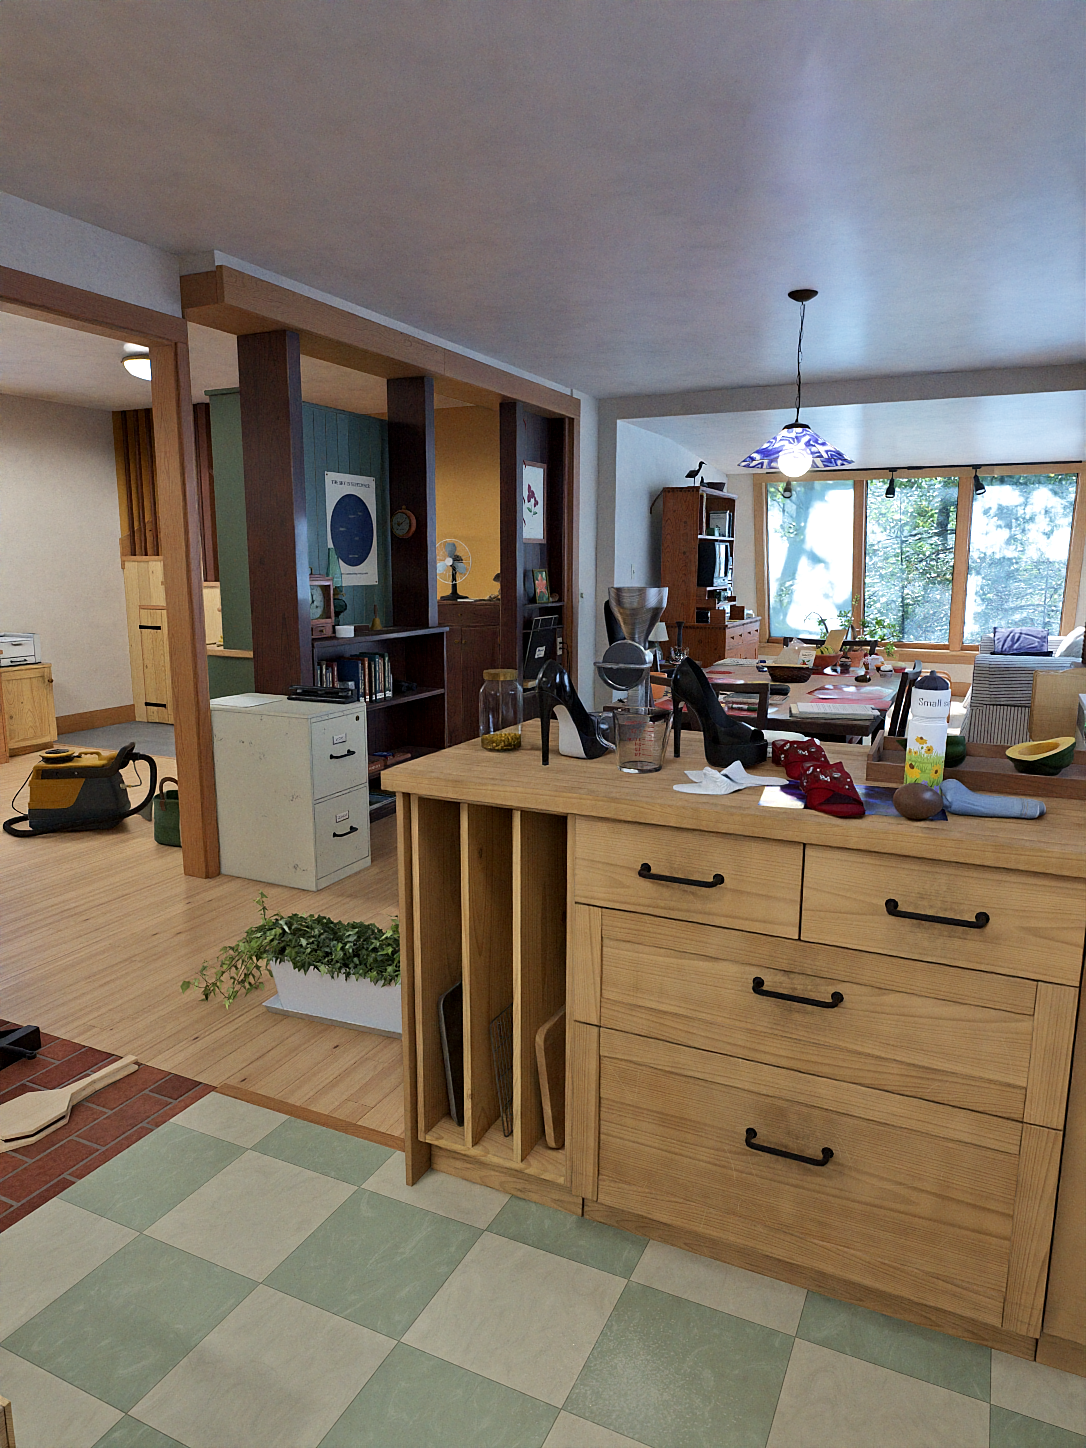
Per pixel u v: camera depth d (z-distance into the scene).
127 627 7.713
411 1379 1.556
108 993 2.934
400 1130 2.235
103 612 7.495
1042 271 3.764
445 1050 2.018
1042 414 6.476
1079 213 3.131
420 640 5.331
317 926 2.787
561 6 1.964
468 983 1.908
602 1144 1.814
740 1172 1.697
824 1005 1.539
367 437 4.987
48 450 6.955
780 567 9.734
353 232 3.333
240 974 3.071
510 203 3.058
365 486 5.003
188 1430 1.463
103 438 7.368
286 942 2.774
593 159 2.719
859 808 1.556
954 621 9.152
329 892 3.826
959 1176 1.530
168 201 3.044
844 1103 1.587
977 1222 1.529
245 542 4.285
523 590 6.280
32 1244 1.860
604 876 1.712
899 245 3.458
